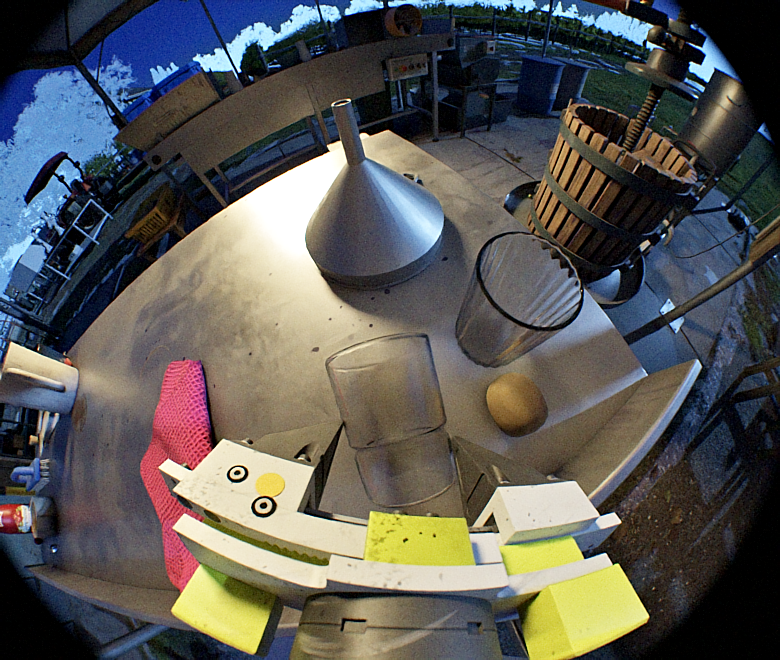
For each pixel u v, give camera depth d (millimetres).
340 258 224
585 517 50
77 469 209
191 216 2220
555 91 1648
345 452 179
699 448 477
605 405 146
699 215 976
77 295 2619
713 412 505
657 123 1711
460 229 254
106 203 3952
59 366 265
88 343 345
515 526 54
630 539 454
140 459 203
